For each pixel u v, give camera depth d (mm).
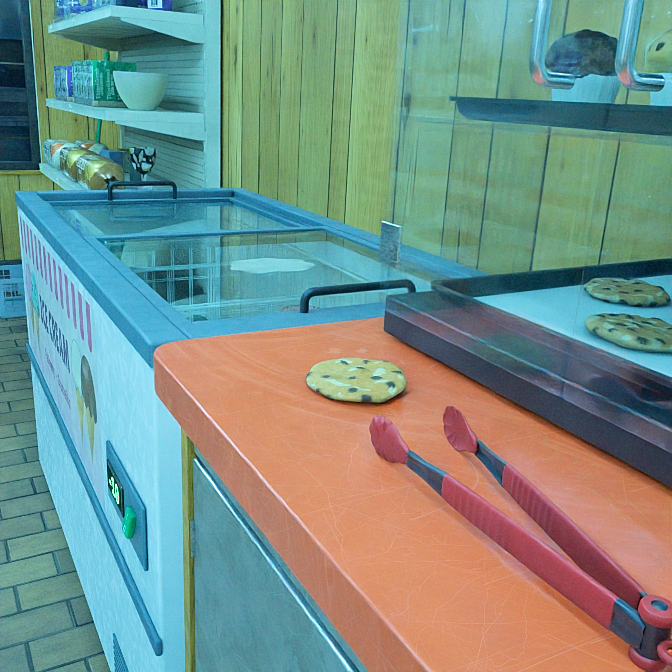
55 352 1574
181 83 2683
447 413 523
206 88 2428
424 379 639
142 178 2566
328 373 610
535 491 416
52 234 1410
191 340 705
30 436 2419
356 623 367
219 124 2486
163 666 994
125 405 1007
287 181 2107
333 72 1811
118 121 2344
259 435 518
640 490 471
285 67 2038
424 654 322
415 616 345
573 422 529
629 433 486
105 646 1417
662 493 469
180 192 2079
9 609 1628
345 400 575
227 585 654
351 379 595
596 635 339
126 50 3300
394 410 572
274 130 2146
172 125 2431
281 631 550
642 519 438
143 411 917
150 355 846
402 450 468
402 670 332
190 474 719
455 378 645
